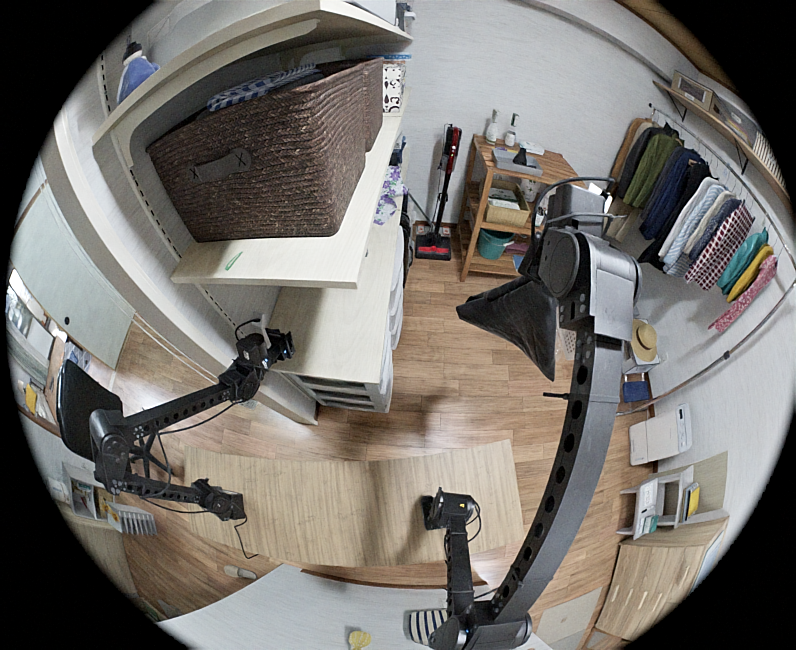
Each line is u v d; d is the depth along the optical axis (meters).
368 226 0.442
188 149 0.249
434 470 0.660
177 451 1.173
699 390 0.866
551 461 1.278
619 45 0.527
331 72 0.366
